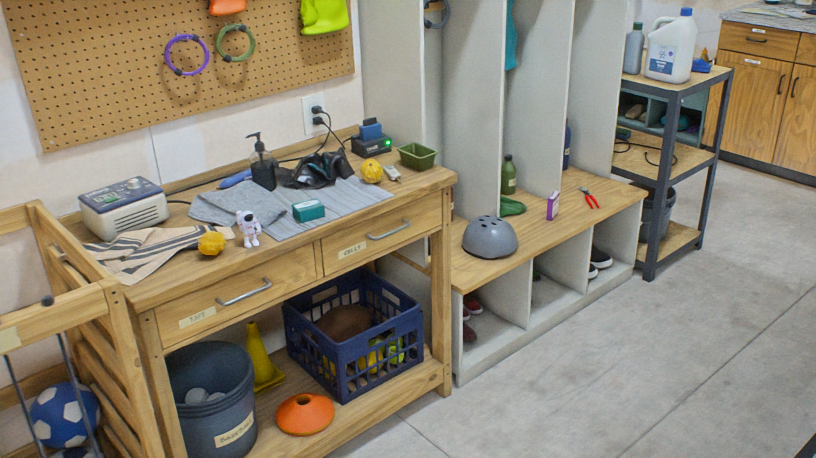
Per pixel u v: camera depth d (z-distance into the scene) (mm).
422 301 2712
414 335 2599
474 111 2708
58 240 1816
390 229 2180
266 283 1933
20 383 2072
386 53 2386
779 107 4068
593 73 3137
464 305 3045
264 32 2206
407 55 2308
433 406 2643
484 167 2768
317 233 1964
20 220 1918
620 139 3544
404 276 2749
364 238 2120
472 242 2681
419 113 2359
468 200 2904
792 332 2972
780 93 4031
